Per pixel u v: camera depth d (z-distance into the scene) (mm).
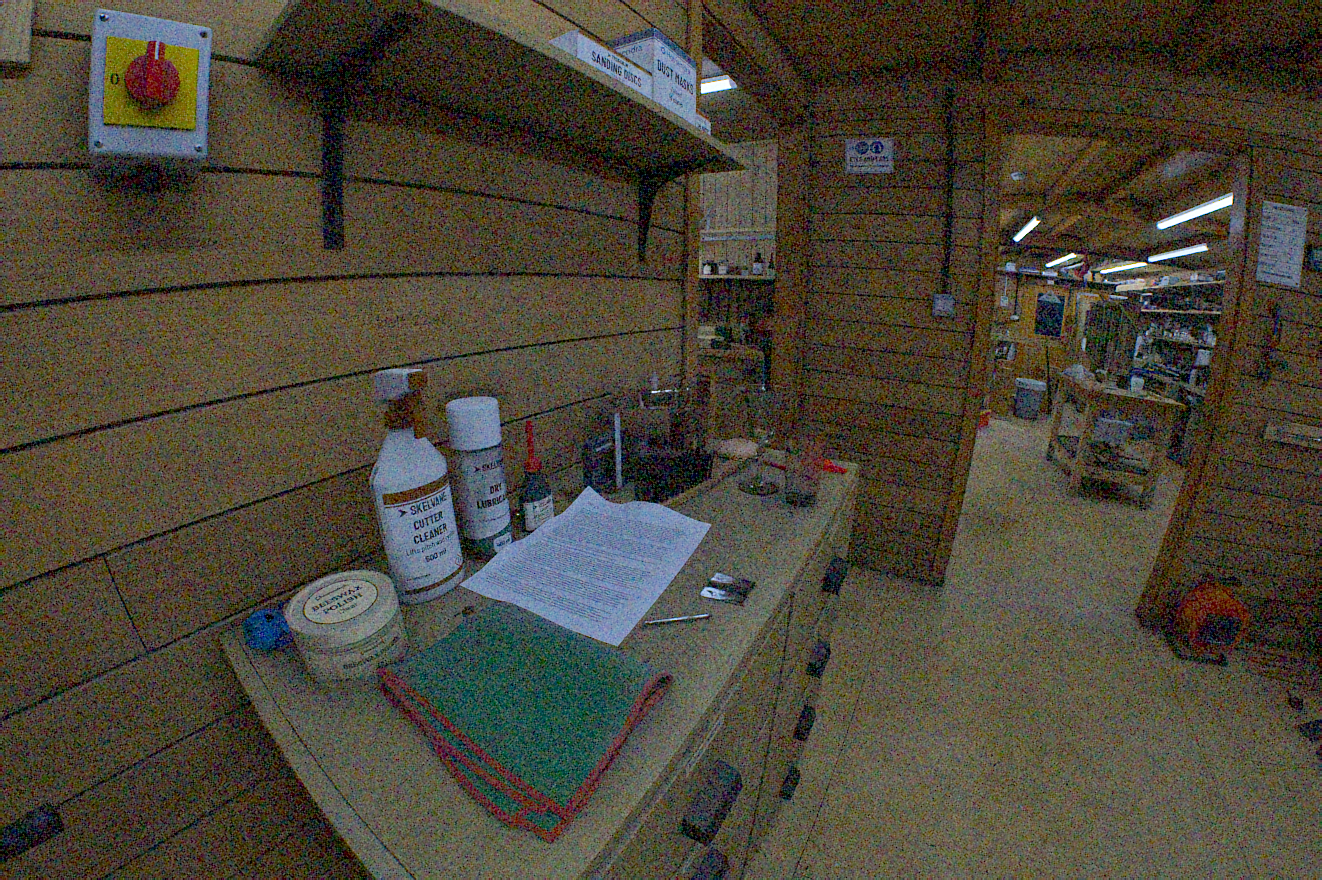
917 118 1577
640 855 281
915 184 1658
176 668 323
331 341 457
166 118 227
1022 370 6621
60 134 188
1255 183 983
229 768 361
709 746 370
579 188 760
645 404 782
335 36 303
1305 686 970
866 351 1936
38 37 148
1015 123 1397
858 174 1756
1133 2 866
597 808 267
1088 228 4170
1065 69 1240
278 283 394
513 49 389
